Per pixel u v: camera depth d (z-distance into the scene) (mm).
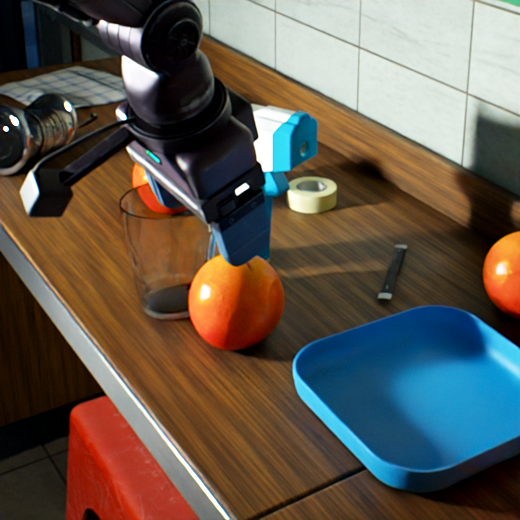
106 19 552
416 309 822
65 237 966
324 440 695
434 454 683
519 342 827
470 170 1024
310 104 1242
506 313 850
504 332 840
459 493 650
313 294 885
